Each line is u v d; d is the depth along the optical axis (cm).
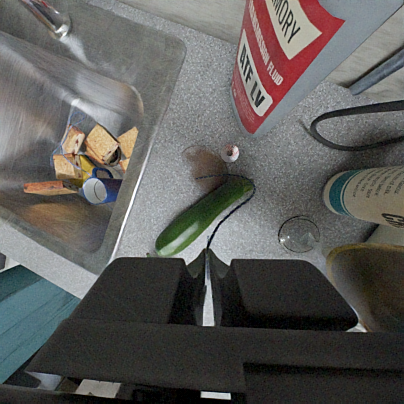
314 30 5.9
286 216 20.1
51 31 19.7
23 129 33.0
